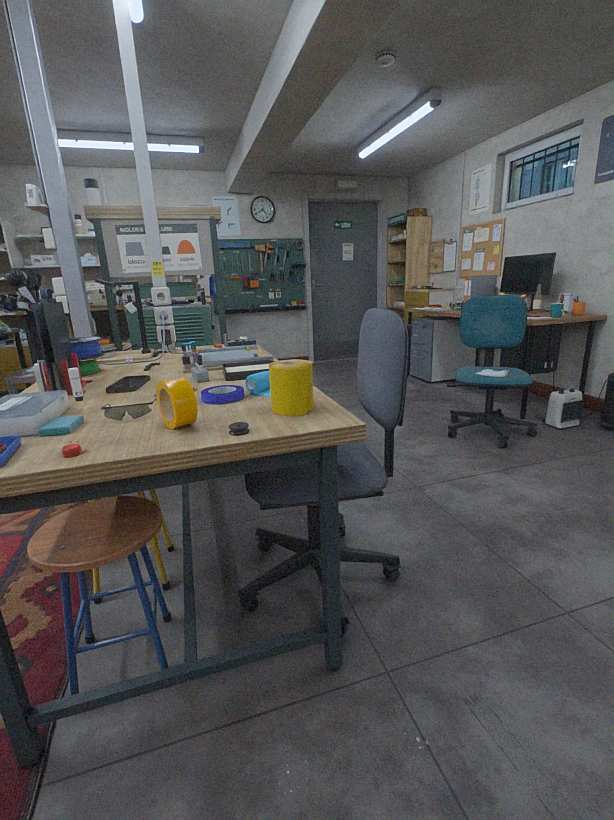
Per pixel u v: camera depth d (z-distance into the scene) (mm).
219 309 2305
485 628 1279
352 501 2045
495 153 3868
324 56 1941
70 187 4263
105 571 1611
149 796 892
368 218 5372
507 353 3163
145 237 2109
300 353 5472
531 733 983
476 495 2053
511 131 3662
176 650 1247
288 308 5266
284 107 2485
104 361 1818
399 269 5477
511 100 3068
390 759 942
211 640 1277
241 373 1382
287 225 4995
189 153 3977
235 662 1053
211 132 3457
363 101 2979
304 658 1203
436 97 2822
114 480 840
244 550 1703
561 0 1959
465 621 1308
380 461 2481
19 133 3306
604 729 985
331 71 2084
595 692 1072
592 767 910
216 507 2043
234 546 1732
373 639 1257
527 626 1280
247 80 2601
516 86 2841
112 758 967
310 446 891
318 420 951
